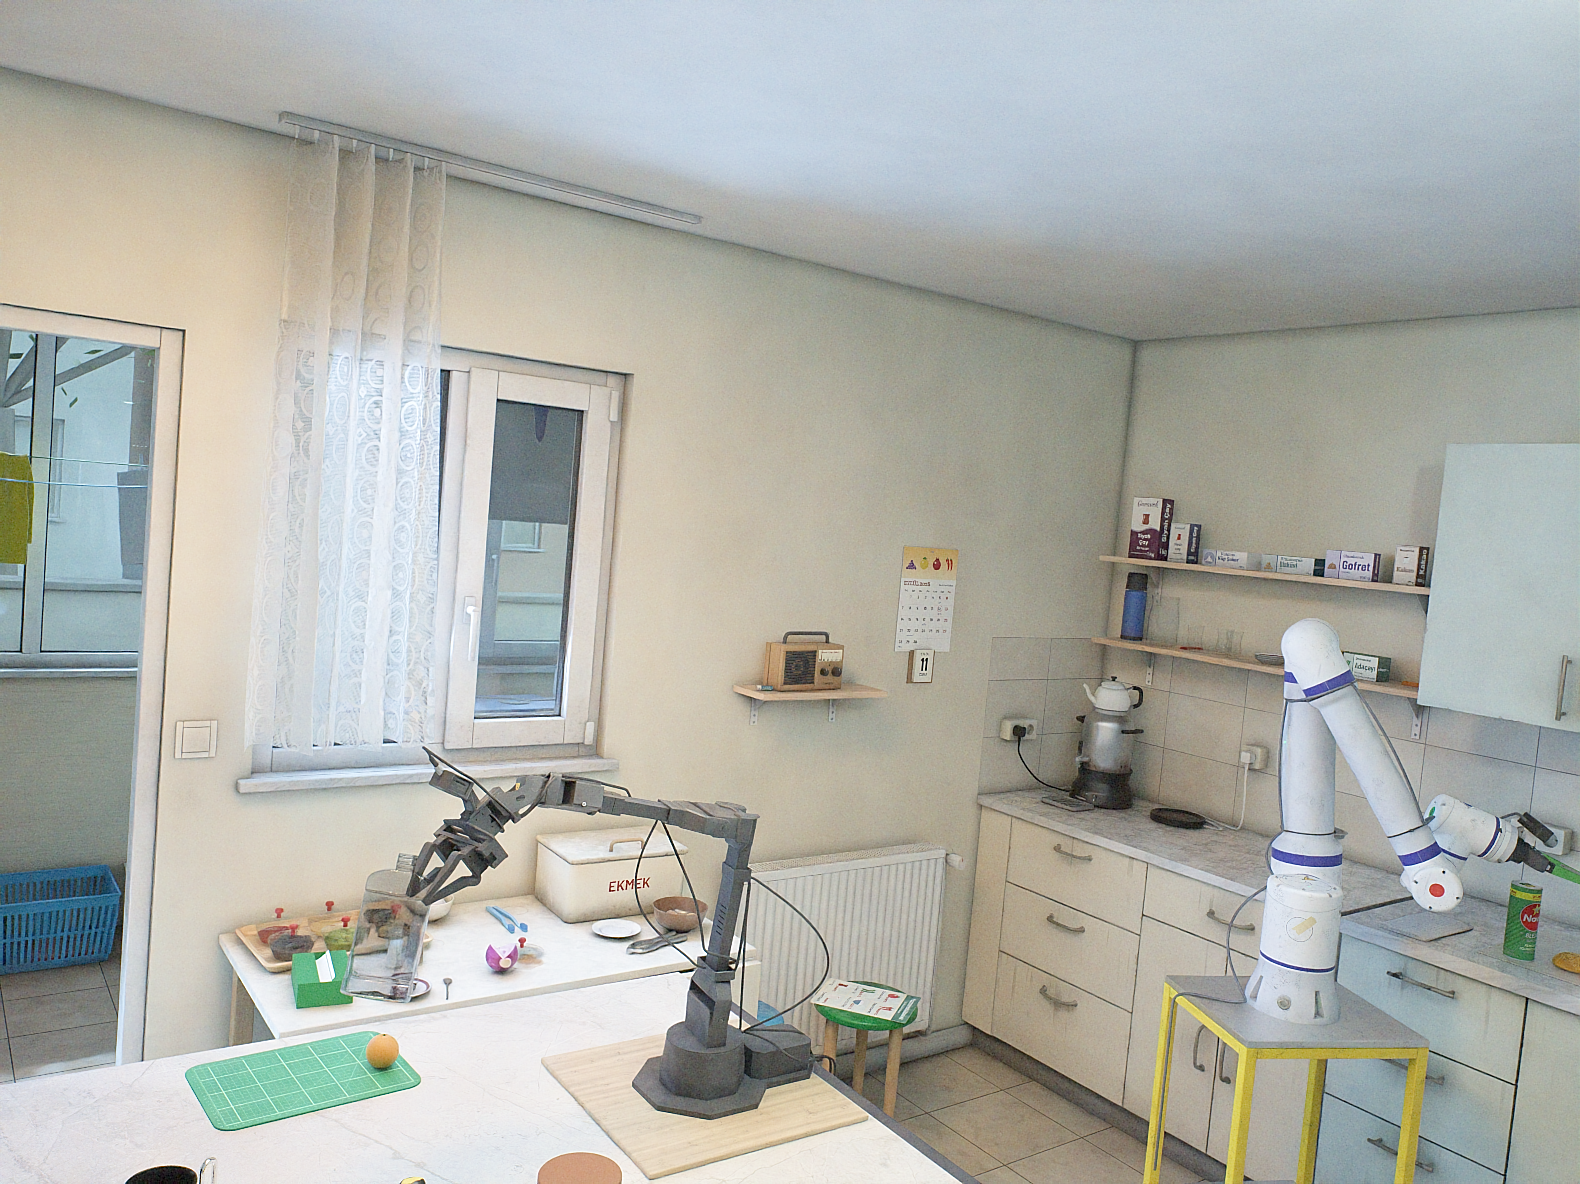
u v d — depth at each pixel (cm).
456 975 262.4
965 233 302.3
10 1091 174.4
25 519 414.4
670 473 332.9
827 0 172.6
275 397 262.2
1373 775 266.0
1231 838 385.6
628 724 332.8
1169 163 232.8
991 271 344.1
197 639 266.5
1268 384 399.1
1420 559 344.6
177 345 260.4
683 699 342.6
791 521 358.8
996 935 410.7
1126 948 367.1
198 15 199.6
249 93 239.1
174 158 254.8
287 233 269.3
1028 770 423.4
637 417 325.2
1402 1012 298.9
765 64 199.5
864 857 374.9
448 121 246.2
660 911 297.0
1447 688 317.2
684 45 194.3
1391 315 356.8
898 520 383.4
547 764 316.1
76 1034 376.6
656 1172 166.4
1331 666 268.8
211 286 261.3
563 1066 194.7
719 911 191.7
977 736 414.0
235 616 270.7
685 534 337.6
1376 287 322.3
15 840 443.9
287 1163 162.4
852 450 369.7
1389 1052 258.6
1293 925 265.4
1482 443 312.4
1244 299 352.3
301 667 262.8
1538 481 301.3
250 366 267.5
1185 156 227.8
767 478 352.2
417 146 265.6
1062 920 387.6
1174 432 428.3
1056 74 192.8
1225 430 411.6
